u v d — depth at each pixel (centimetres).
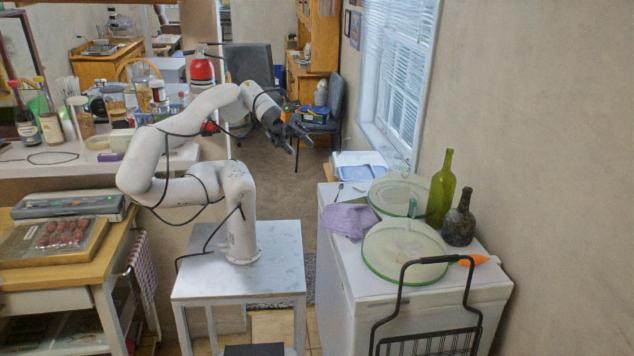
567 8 104.7
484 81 144.7
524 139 124.3
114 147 142.7
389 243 127.6
